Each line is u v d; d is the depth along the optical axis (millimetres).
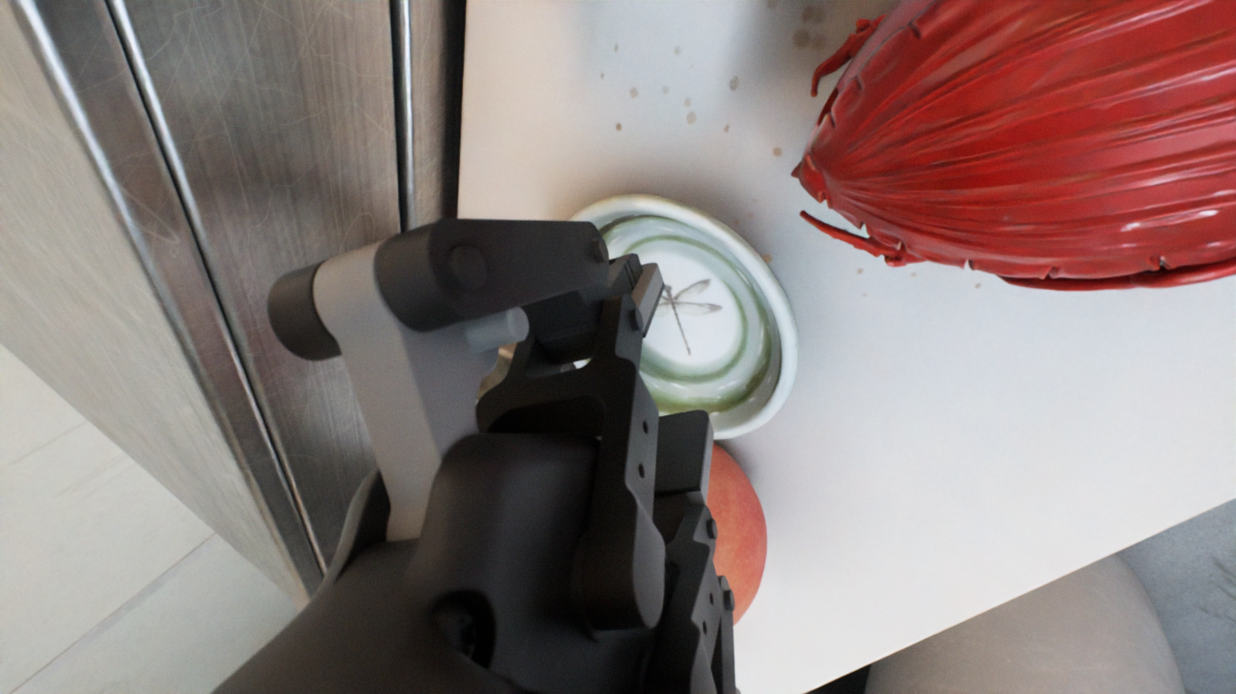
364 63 181
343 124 187
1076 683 899
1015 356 161
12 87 133
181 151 148
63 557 743
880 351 182
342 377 262
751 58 154
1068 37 74
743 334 195
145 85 134
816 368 198
